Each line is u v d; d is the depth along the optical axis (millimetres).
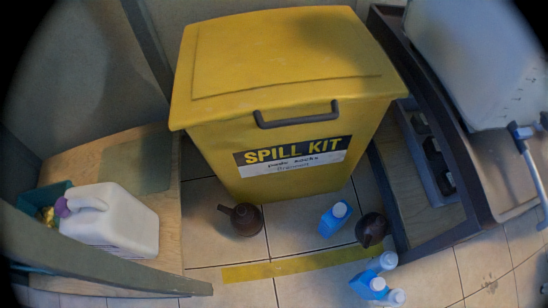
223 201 836
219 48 446
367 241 651
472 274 691
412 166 756
